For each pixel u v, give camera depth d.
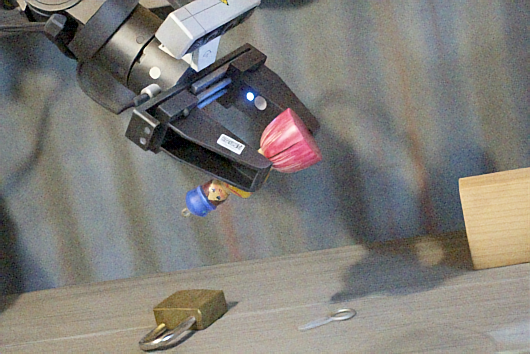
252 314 1.112
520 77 1.215
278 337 1.048
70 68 1.298
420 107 1.240
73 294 1.272
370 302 1.081
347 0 1.224
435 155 1.248
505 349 0.933
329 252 1.232
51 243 1.359
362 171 1.265
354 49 1.235
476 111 1.243
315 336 1.033
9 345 1.168
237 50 0.991
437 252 1.167
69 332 1.166
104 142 1.318
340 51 1.235
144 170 1.303
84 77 1.301
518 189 1.076
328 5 1.225
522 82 1.217
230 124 1.286
